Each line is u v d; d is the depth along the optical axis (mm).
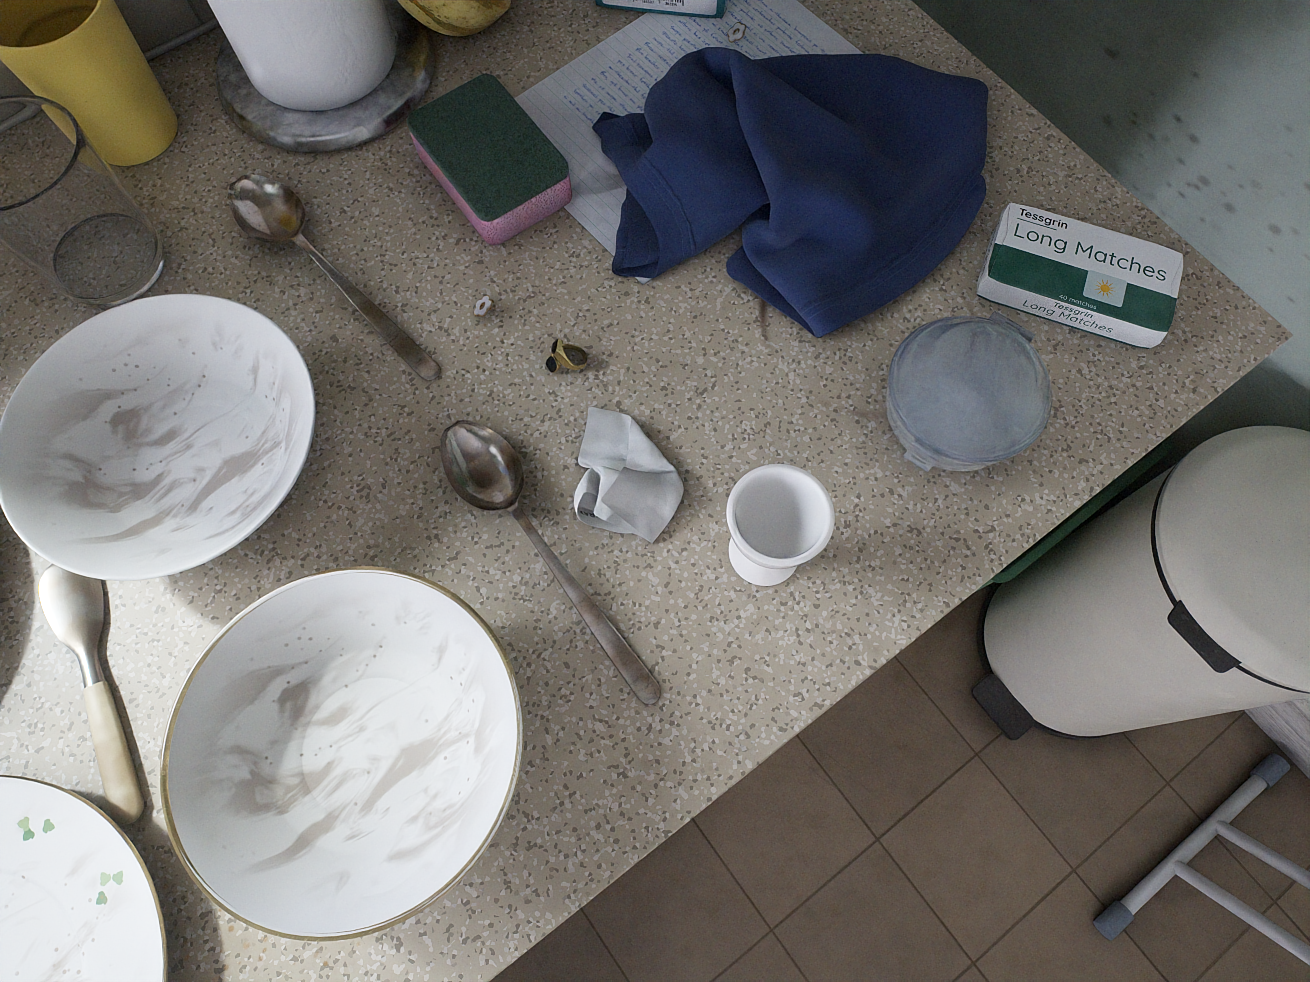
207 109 585
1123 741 1322
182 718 394
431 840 399
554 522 483
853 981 1209
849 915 1237
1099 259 519
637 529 471
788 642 460
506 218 529
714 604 467
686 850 1267
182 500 474
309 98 558
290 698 431
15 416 446
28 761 438
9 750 440
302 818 413
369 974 405
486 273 540
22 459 444
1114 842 1272
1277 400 998
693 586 471
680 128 537
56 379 460
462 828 391
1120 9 888
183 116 583
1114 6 891
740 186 531
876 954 1220
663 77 570
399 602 423
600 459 490
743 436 502
